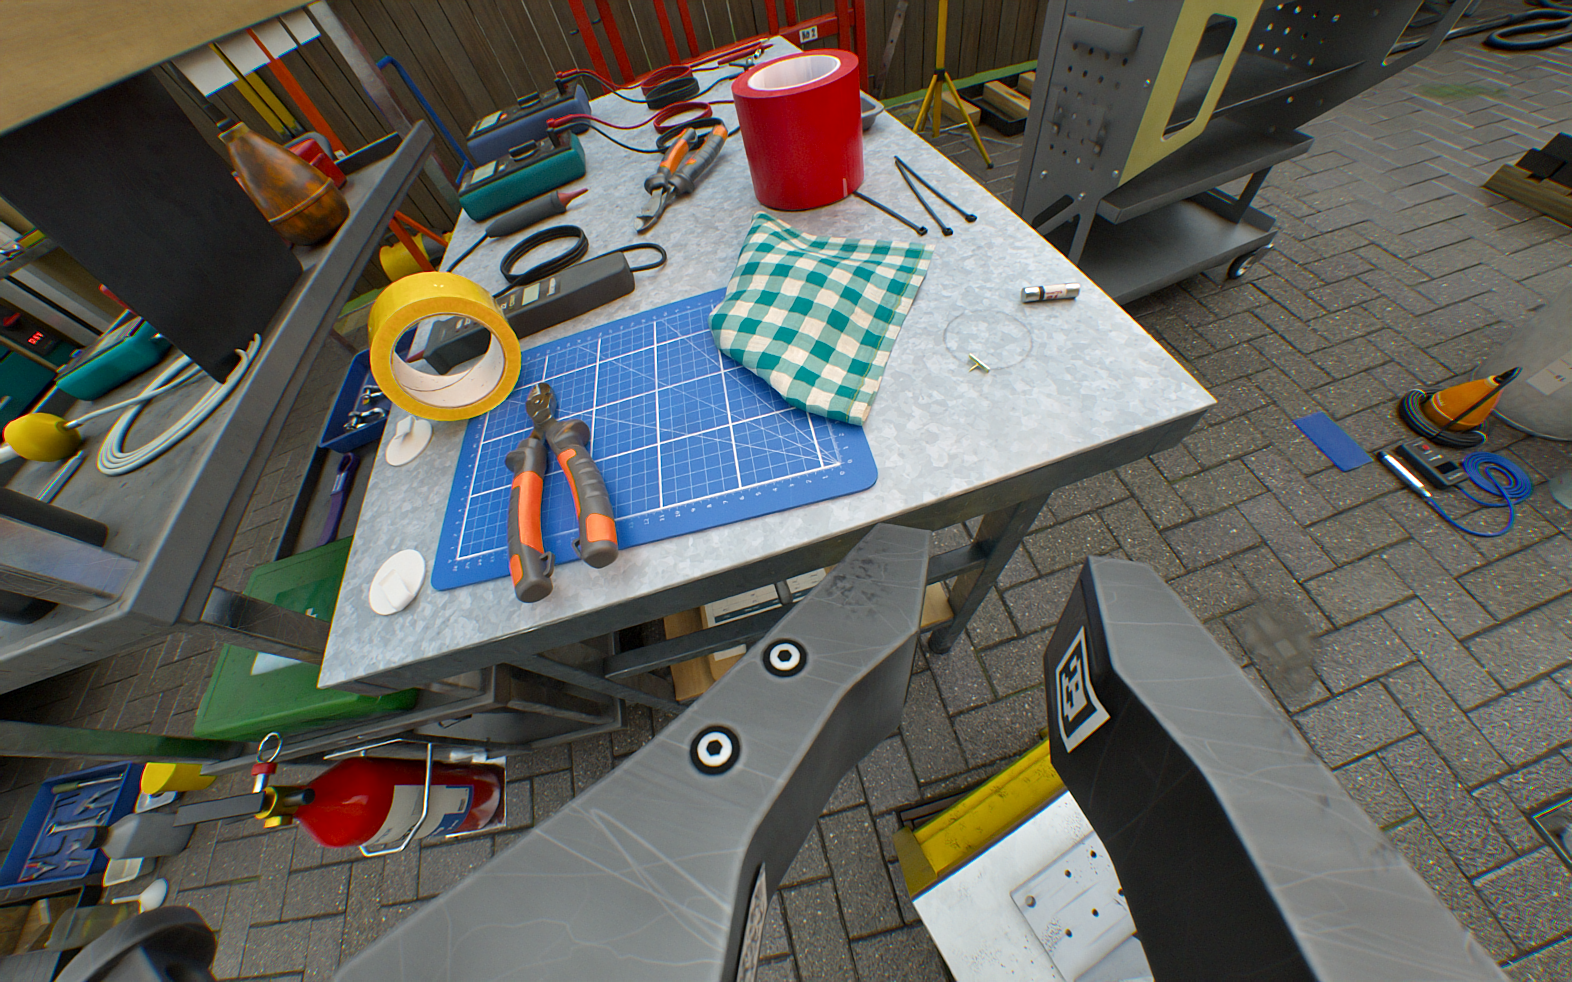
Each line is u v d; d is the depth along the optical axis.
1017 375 0.285
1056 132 1.007
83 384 0.484
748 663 0.057
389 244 2.105
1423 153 1.371
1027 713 0.842
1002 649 0.912
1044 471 0.260
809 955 0.720
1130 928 0.344
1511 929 0.519
